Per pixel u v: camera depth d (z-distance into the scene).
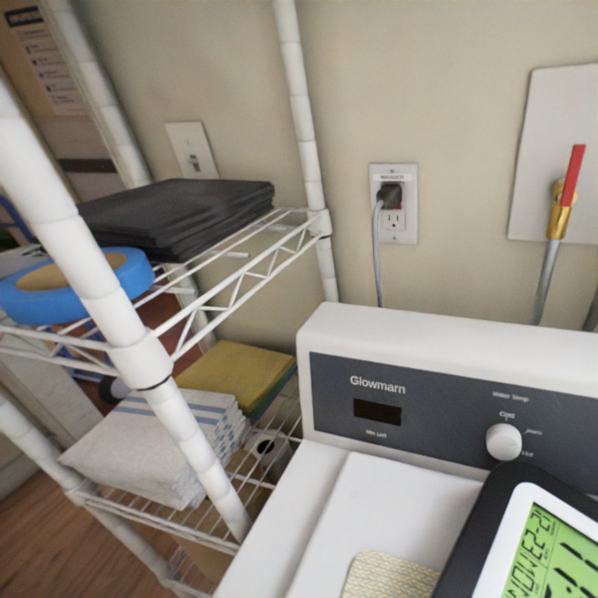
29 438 0.473
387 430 0.419
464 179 0.452
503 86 0.386
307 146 0.455
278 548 0.358
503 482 0.329
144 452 0.485
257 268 0.647
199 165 0.553
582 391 0.333
